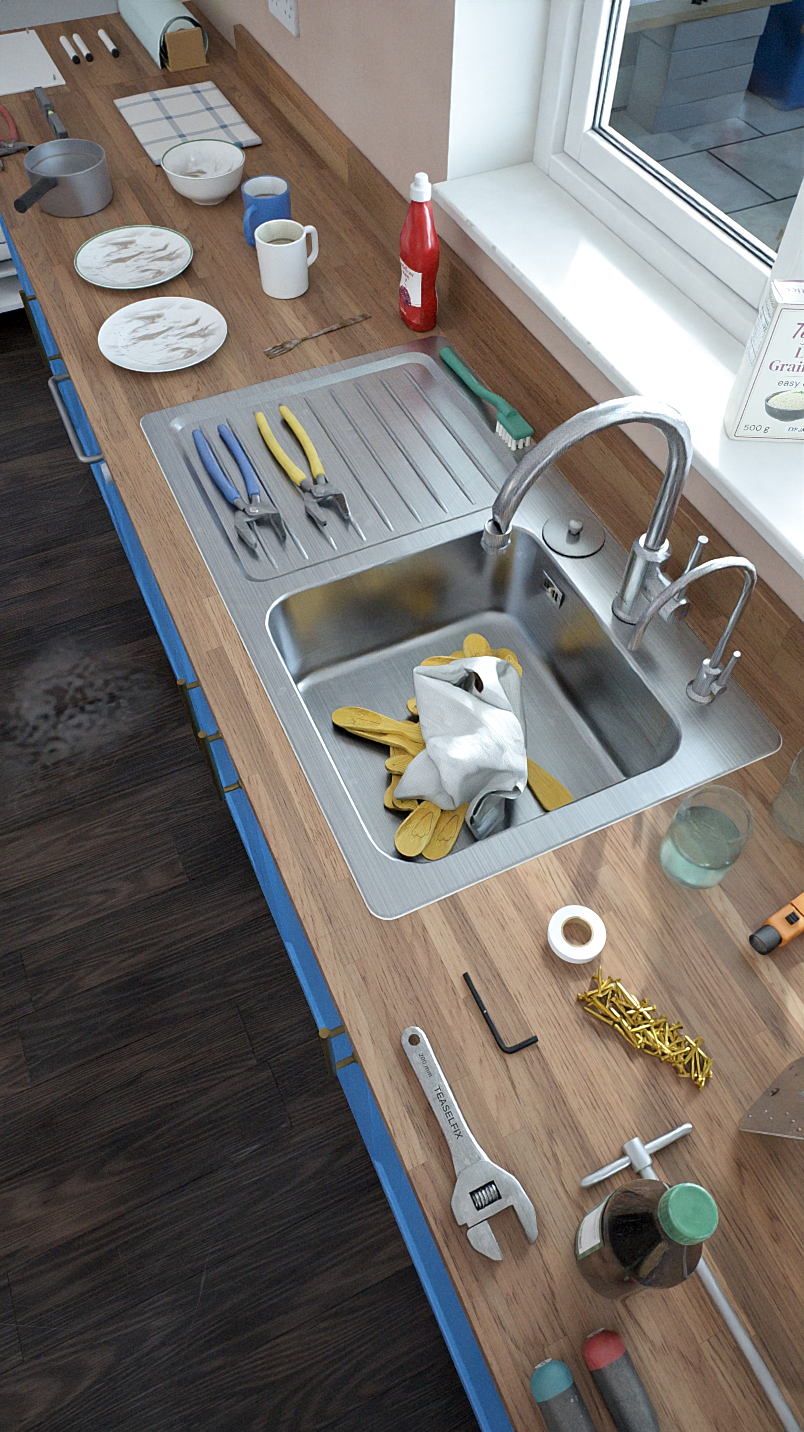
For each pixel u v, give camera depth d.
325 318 1.490
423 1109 0.798
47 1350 1.451
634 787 0.981
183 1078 1.687
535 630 1.286
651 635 1.102
